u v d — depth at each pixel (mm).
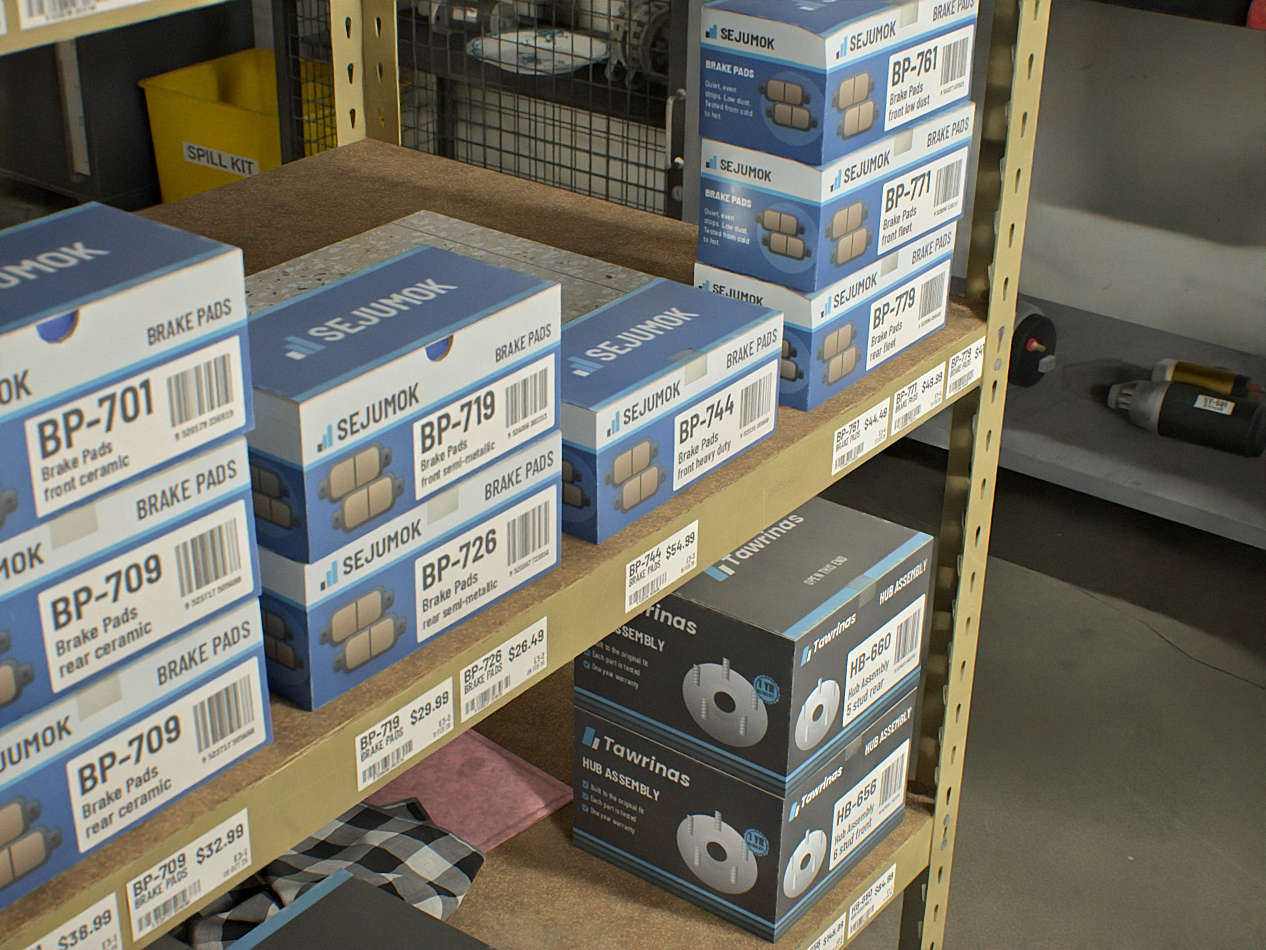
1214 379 2791
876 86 1153
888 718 1432
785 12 1128
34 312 711
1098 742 2478
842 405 1211
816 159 1129
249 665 852
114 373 739
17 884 778
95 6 667
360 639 914
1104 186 3193
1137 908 2191
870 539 1394
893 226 1216
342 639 903
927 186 1235
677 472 1093
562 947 1379
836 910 1421
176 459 778
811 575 1347
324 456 853
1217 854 2280
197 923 1360
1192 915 2182
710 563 1122
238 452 806
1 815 760
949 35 1208
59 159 4057
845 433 1211
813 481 1196
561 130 3843
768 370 1144
